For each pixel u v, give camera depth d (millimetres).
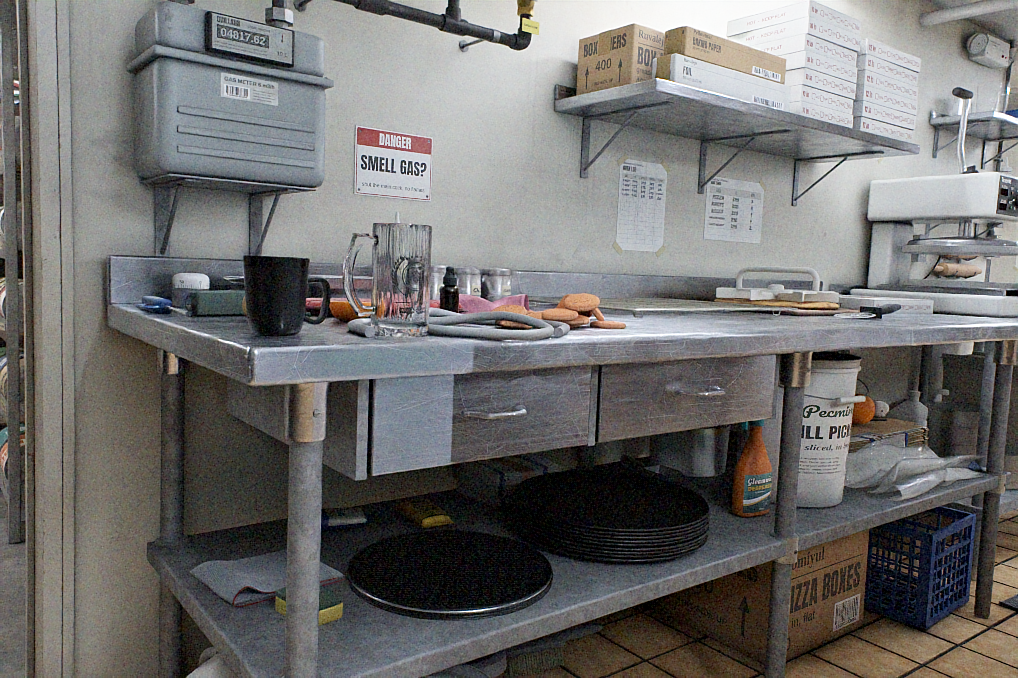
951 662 2062
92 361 1463
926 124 3289
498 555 1450
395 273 1026
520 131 2013
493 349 1063
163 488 1475
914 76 2517
